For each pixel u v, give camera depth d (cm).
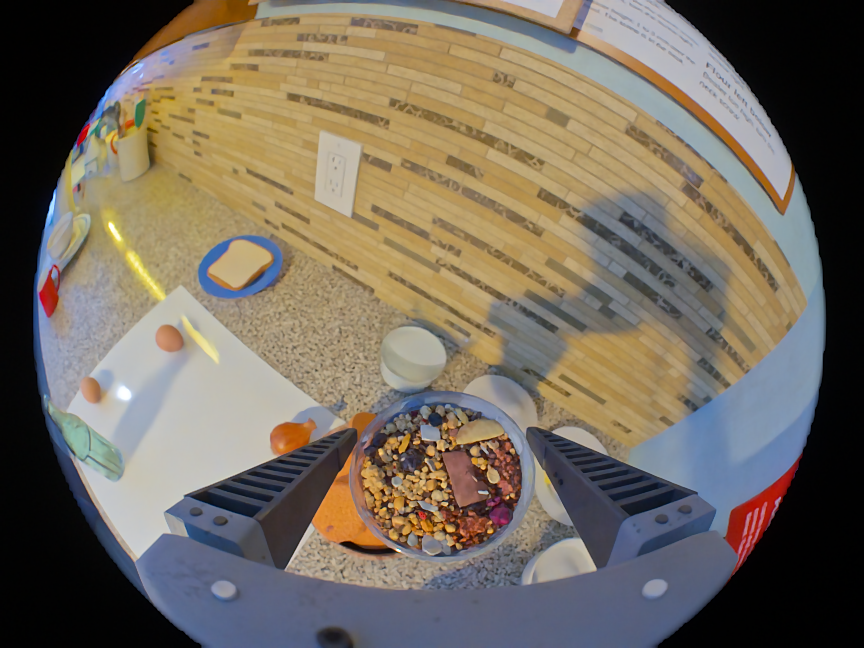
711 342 30.6
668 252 28.3
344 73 31.9
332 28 27.4
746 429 24.3
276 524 7.5
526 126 28.2
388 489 14.8
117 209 52.9
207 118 47.1
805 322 16.9
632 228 29.2
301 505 9.5
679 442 37.9
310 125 39.5
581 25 17.4
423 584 30.6
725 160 18.6
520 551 35.6
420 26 24.4
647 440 46.9
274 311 49.7
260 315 48.5
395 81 30.5
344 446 14.9
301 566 28.4
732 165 18.4
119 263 44.6
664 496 7.1
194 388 37.6
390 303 56.6
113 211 52.1
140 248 48.6
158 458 29.5
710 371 32.8
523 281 41.0
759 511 11.9
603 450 46.9
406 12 24.0
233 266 50.7
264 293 51.3
